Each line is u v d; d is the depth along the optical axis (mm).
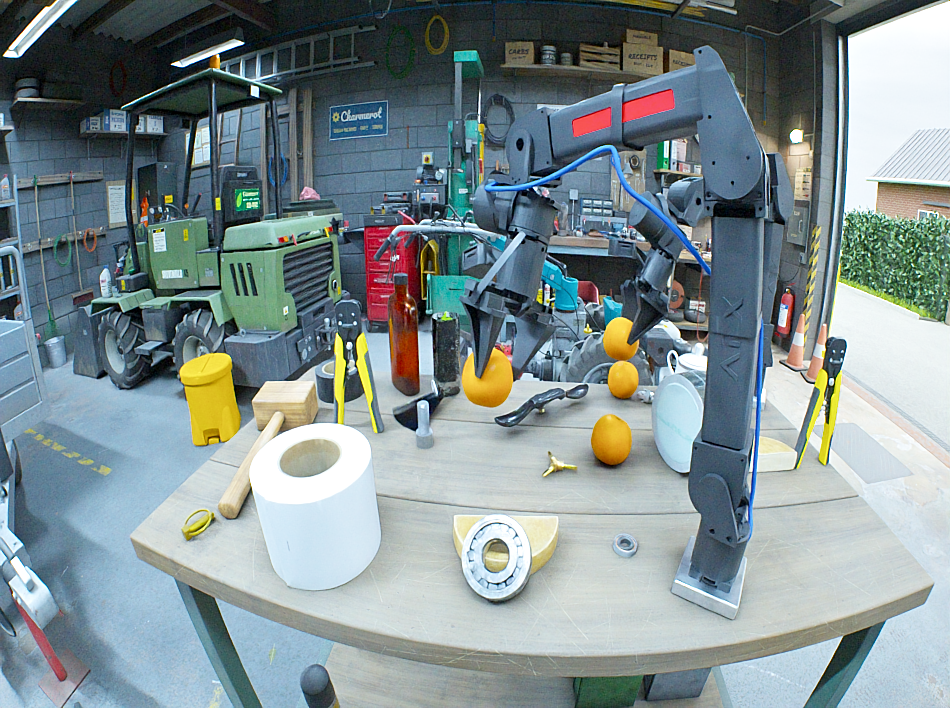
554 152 439
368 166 4335
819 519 467
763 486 555
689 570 398
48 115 2528
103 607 962
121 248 4017
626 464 637
